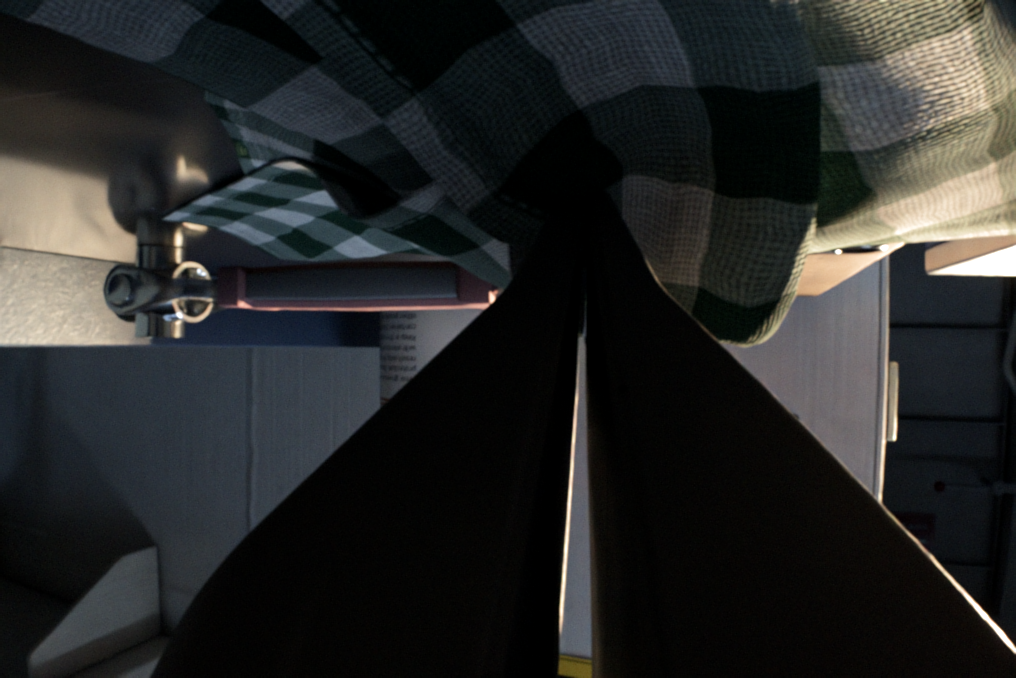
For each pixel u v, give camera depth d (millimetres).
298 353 767
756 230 74
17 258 279
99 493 916
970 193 76
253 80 79
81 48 83
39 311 291
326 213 191
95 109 108
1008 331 2208
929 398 2356
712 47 58
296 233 210
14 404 1000
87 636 753
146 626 843
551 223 77
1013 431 2178
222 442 816
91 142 126
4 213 192
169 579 863
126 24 64
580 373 636
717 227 78
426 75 66
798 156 65
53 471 961
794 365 562
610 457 51
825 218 82
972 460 2296
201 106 109
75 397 933
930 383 2354
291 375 772
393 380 501
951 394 2325
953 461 2324
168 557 862
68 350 938
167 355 852
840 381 548
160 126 118
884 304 533
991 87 56
